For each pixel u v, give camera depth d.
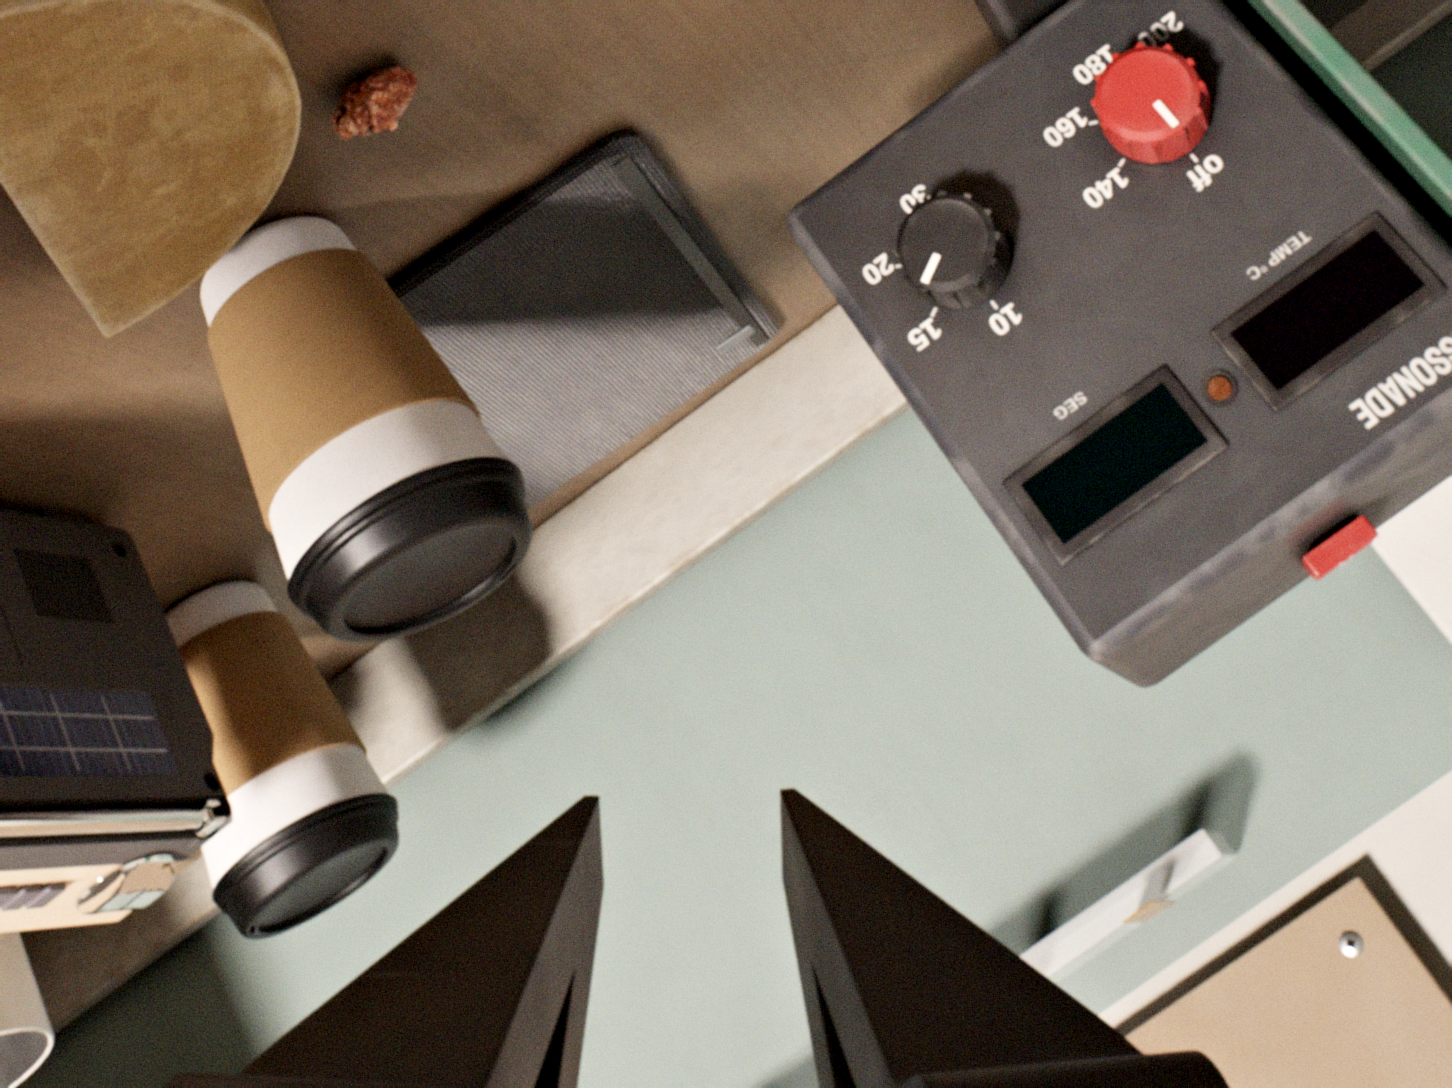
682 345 0.717
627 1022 0.719
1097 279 0.524
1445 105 0.732
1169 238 0.520
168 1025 0.786
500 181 0.577
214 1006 0.782
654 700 0.761
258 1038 0.770
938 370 0.531
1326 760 0.664
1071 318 0.522
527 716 0.778
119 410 0.564
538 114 0.560
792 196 0.685
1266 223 0.512
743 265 0.707
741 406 0.776
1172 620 0.494
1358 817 0.654
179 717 0.561
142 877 0.531
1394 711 0.661
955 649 0.725
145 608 0.584
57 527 0.576
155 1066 0.782
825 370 0.769
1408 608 0.672
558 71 0.549
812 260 0.561
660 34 0.562
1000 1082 0.125
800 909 0.181
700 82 0.594
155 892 0.539
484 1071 0.141
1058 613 0.498
